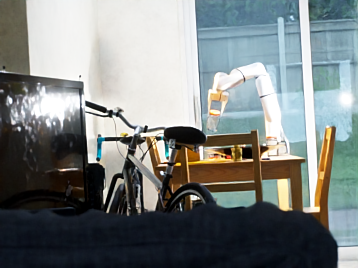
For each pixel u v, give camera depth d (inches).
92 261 34.46
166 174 177.58
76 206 154.65
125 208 199.80
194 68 268.01
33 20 196.63
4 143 132.07
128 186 194.51
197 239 34.64
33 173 140.24
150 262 34.34
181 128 172.09
